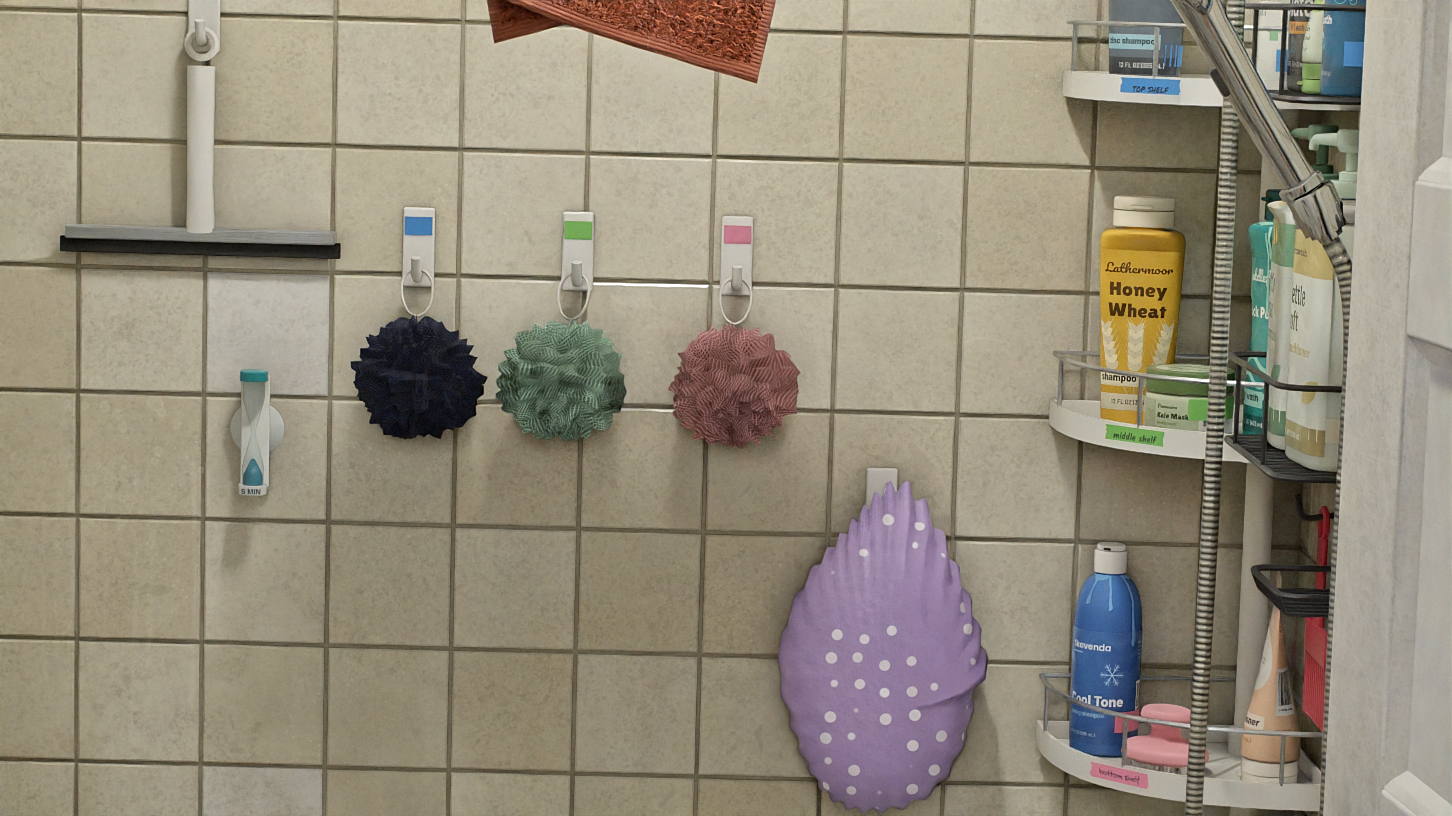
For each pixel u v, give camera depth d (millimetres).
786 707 2907
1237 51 2287
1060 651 2904
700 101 2839
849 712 2829
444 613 2892
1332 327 2410
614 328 2862
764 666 2902
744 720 2908
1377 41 1815
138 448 2869
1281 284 2529
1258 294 2702
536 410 2777
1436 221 1702
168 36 2825
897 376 2872
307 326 2858
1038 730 2891
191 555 2882
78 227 2825
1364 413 1827
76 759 2906
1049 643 2903
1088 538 2892
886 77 2839
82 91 2830
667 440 2875
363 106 2835
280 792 2909
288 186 2843
